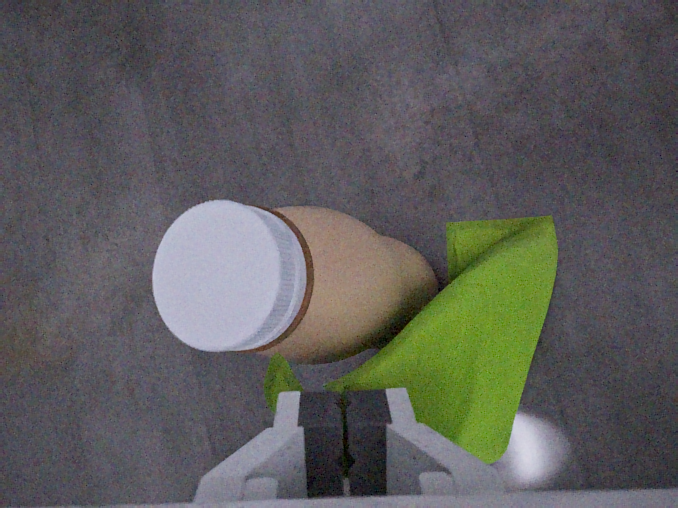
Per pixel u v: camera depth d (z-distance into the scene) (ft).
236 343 0.427
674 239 0.819
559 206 0.884
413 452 0.329
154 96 1.224
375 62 1.028
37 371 1.286
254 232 0.430
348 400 0.387
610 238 0.852
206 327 0.439
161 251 0.462
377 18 1.035
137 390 1.171
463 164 0.949
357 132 1.030
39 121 1.356
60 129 1.326
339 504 0.243
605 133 0.868
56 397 1.256
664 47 0.847
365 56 1.037
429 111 0.980
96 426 1.205
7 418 1.309
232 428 1.076
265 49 1.123
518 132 0.919
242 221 0.435
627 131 0.856
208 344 0.437
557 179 0.889
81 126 1.301
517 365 0.725
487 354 0.628
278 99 1.101
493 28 0.950
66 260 1.282
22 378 1.302
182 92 1.195
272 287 0.419
